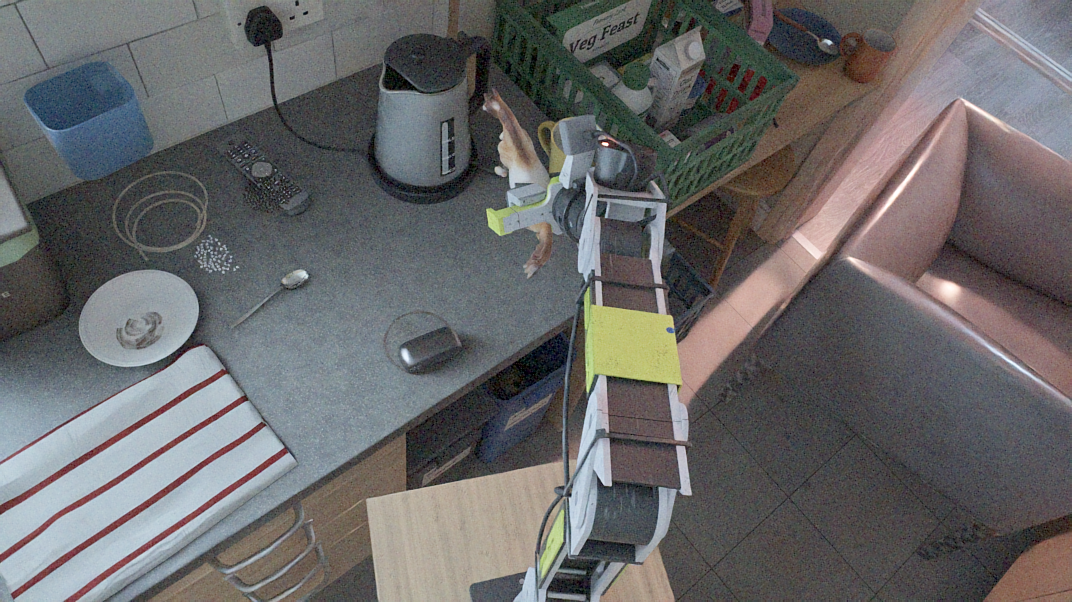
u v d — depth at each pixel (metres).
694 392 2.107
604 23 1.440
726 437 2.048
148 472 0.912
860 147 2.159
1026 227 1.752
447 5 1.341
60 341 0.988
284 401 0.989
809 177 2.163
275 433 0.965
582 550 0.583
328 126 1.246
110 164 1.132
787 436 2.076
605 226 0.685
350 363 1.030
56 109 1.010
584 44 1.448
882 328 1.517
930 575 1.926
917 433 1.639
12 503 0.870
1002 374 1.409
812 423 2.108
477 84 1.197
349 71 1.309
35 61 0.942
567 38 1.393
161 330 1.010
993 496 1.612
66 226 1.079
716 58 1.495
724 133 1.485
